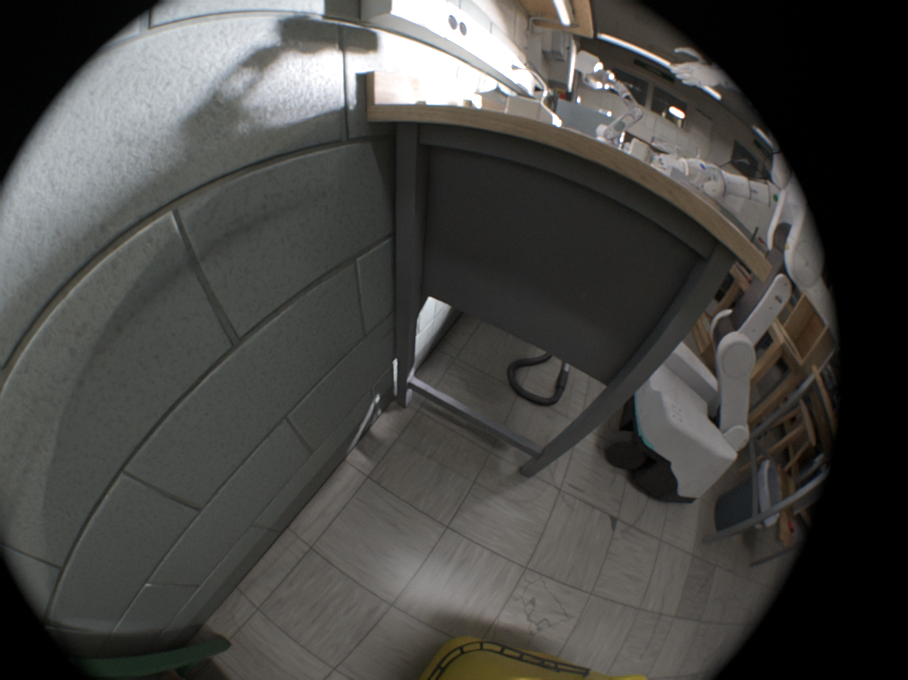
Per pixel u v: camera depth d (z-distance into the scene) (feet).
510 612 1.818
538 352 3.839
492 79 1.467
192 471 1.086
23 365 0.218
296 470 2.071
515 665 0.953
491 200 1.244
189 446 1.029
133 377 0.670
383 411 3.292
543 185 1.018
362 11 0.413
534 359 3.620
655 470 2.088
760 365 1.598
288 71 0.516
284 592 1.937
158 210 0.520
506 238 1.359
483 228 1.398
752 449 1.395
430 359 3.728
